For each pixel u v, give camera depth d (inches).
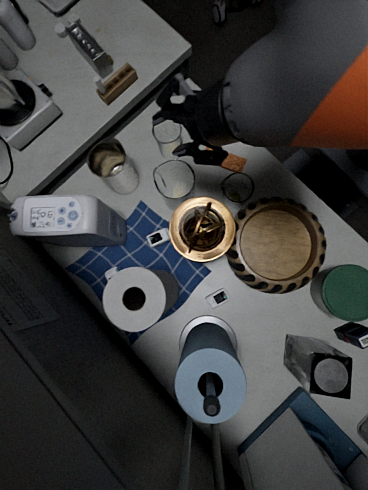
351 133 7.53
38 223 18.46
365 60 5.99
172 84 12.30
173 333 24.85
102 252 26.16
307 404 22.33
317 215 25.39
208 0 69.15
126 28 29.15
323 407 23.30
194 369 15.48
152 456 17.20
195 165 26.74
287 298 24.62
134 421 18.47
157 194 26.60
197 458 21.32
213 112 11.26
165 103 14.08
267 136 9.81
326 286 21.37
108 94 26.99
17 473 8.68
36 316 18.54
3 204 26.17
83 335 21.70
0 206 28.04
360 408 23.12
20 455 9.17
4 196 27.31
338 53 6.20
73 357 18.47
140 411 19.96
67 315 22.09
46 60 29.26
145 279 16.48
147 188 26.75
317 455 16.40
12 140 26.15
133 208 26.58
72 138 27.92
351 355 23.68
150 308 16.23
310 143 8.99
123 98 28.13
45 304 20.58
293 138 9.13
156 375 24.48
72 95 28.54
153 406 22.00
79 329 21.92
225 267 25.31
